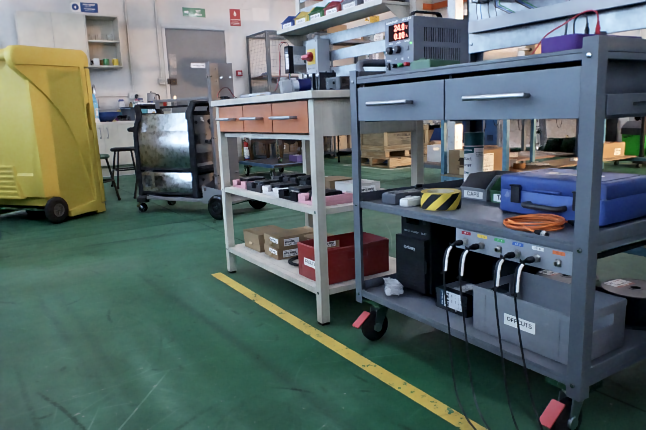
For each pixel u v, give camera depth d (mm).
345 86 2201
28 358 1773
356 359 1676
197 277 2604
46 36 7033
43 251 3257
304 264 2089
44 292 2463
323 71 2476
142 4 7906
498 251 1275
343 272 2018
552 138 7584
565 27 1578
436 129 8021
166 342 1860
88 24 7535
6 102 4050
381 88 1567
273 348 1780
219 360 1707
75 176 4322
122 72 7890
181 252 3101
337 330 1906
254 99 2136
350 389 1497
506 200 1473
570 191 1308
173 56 8244
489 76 1238
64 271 2800
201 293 2365
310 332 1897
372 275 2086
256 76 9001
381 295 1751
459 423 1313
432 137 8114
